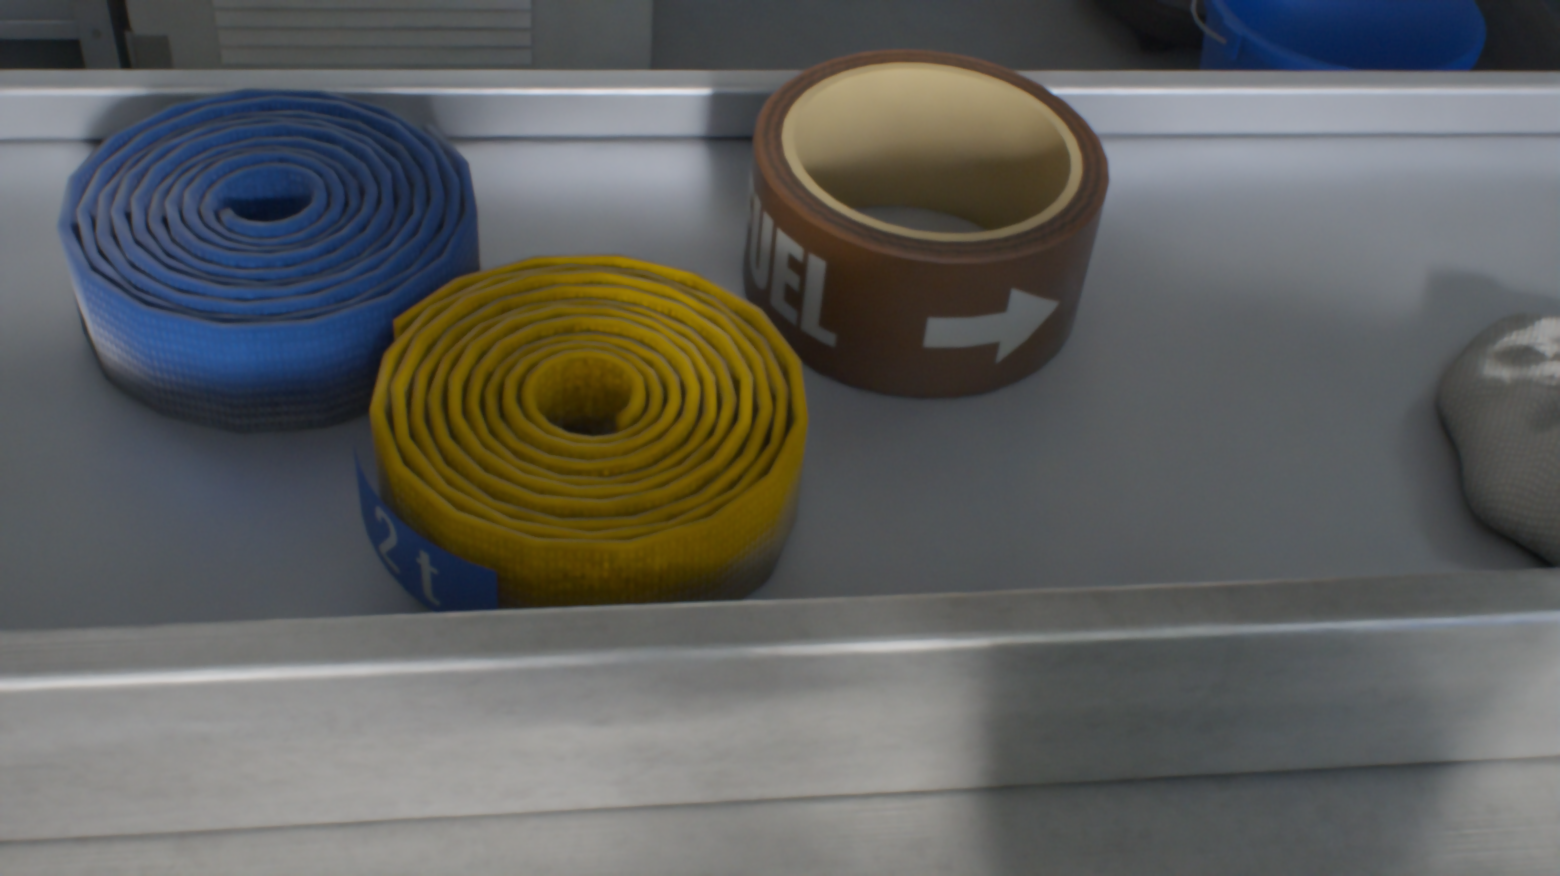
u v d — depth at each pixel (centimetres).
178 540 44.7
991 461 48.9
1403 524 48.4
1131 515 47.9
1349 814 37.9
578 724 34.3
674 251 54.3
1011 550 46.6
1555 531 47.0
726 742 35.3
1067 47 223.9
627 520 41.7
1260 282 55.4
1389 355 53.4
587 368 45.6
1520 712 37.8
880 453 48.8
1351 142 61.3
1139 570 46.5
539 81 56.6
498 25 186.8
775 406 45.7
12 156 55.1
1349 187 59.4
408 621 33.3
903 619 34.2
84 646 32.3
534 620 33.5
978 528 47.1
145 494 45.7
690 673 33.6
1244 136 61.0
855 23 224.0
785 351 46.1
